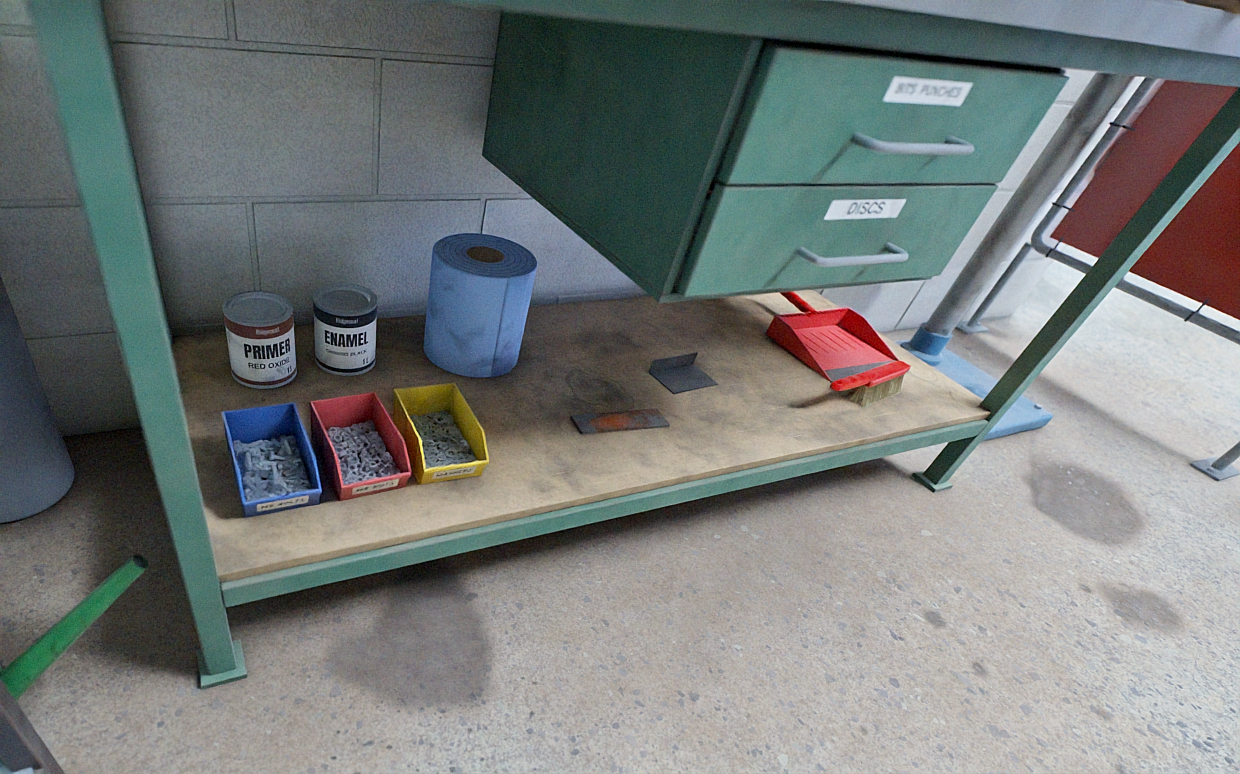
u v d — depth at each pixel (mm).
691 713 1019
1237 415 2036
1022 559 1393
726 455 1154
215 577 815
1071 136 1513
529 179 1019
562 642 1085
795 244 797
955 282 1796
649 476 1083
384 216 1234
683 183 728
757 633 1152
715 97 666
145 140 1008
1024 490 1582
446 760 916
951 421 1349
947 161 800
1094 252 1914
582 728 977
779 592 1231
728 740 993
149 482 1231
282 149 1089
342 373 1180
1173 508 1610
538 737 958
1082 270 1939
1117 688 1167
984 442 1720
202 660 967
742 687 1066
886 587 1277
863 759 1000
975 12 638
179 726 903
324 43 1010
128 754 868
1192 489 1686
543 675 1035
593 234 896
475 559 1193
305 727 924
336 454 910
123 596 1043
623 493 1060
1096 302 1216
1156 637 1274
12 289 1077
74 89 442
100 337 1185
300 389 1136
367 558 906
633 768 942
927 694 1104
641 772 939
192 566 787
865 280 897
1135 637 1266
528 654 1059
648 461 1113
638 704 1019
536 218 1362
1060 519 1515
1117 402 1993
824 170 734
